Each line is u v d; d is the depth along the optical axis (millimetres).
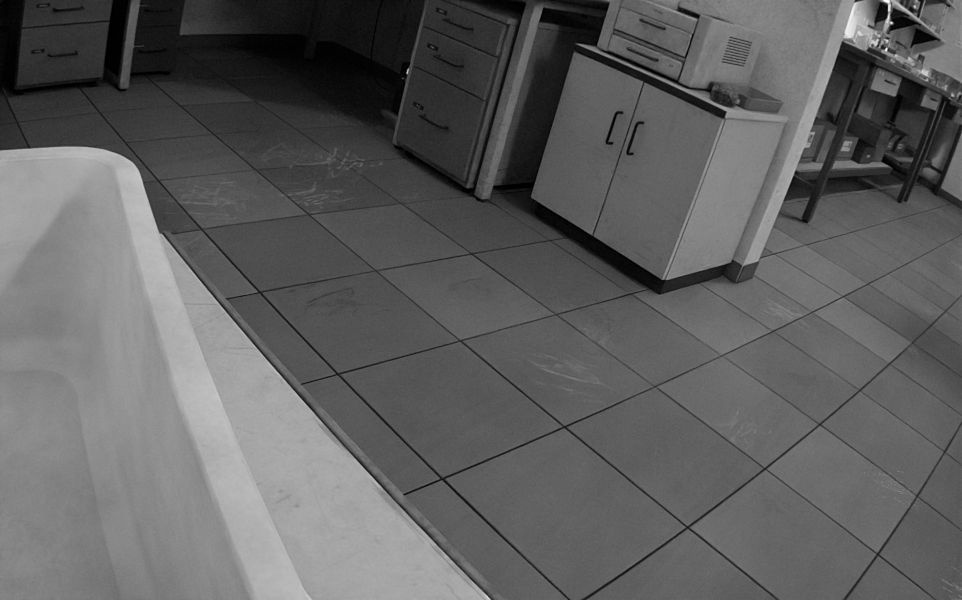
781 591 1296
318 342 1633
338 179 2436
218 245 1882
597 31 2562
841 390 2056
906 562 1435
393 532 164
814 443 1774
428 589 152
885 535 1506
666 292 2306
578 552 1284
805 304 2547
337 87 3385
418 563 158
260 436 178
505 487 1387
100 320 163
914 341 2564
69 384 163
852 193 4431
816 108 2282
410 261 2063
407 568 156
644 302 2212
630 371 1854
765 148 2252
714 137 2002
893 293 2962
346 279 1896
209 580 87
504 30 2288
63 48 2511
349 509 166
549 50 2455
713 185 2132
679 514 1432
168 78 3001
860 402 2024
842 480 1660
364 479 176
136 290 121
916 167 4606
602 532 1342
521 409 1610
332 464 177
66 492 136
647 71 2162
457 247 2211
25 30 2347
